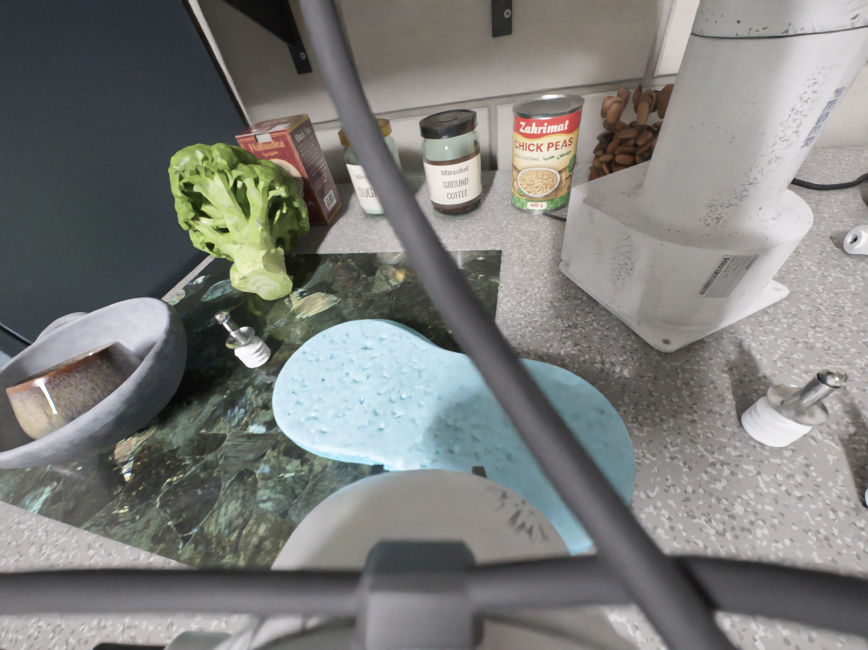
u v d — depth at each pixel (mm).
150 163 396
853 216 300
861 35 132
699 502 168
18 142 287
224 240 317
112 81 353
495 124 475
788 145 164
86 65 330
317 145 440
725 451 183
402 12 397
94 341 285
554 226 370
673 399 209
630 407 210
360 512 67
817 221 304
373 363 210
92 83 336
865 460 168
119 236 368
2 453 182
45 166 305
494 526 63
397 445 169
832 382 144
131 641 166
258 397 264
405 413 181
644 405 209
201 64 452
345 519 66
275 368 284
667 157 201
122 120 365
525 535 64
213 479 220
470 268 337
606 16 363
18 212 290
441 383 191
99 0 337
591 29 374
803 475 168
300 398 201
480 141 490
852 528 150
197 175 319
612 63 393
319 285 361
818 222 303
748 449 181
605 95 418
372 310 316
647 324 247
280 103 507
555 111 325
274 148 395
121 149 366
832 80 144
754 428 180
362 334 231
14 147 285
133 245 383
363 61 444
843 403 189
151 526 204
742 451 181
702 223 202
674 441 191
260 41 450
